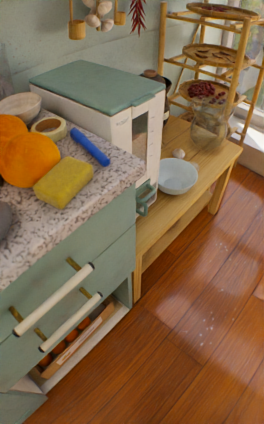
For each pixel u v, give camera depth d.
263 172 1.672
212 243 1.360
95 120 0.553
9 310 0.381
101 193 0.399
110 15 0.848
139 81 0.598
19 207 0.382
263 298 1.157
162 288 1.205
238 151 1.120
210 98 1.315
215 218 1.466
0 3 0.558
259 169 1.682
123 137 0.583
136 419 0.850
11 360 0.473
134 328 1.086
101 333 0.979
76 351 0.931
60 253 0.420
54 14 0.695
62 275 0.461
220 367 0.970
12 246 0.338
